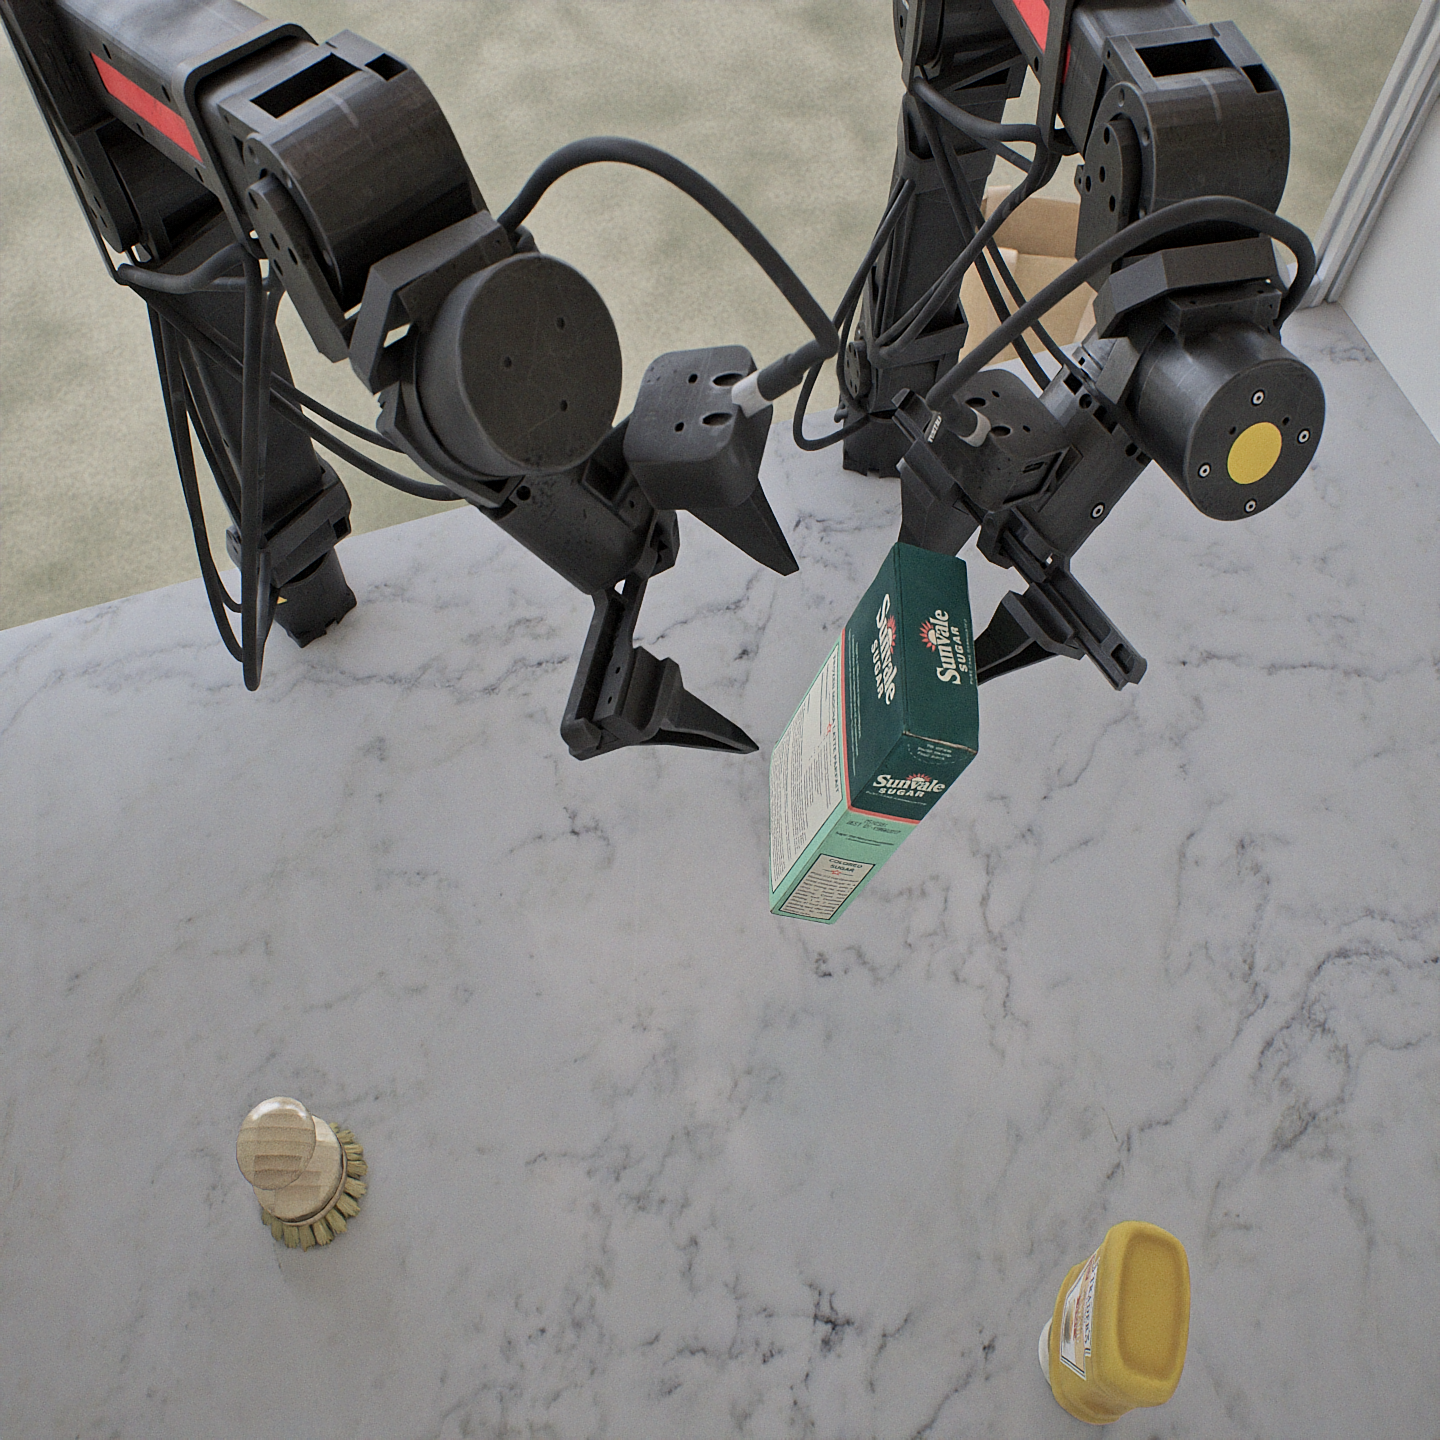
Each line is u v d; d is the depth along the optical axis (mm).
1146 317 531
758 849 869
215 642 941
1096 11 540
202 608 955
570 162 420
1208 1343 726
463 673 932
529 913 843
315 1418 699
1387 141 1008
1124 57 510
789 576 981
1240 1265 747
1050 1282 740
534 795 886
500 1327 723
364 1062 794
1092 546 1001
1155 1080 799
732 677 936
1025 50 602
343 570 975
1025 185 610
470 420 404
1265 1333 730
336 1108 780
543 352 413
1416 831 886
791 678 936
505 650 943
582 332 420
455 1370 712
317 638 944
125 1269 733
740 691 930
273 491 802
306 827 870
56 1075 786
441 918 840
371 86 439
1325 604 979
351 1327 721
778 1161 770
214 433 710
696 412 450
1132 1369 585
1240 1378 718
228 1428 695
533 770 895
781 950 835
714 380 457
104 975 817
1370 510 1024
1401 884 867
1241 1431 705
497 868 859
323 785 886
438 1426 698
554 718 916
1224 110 494
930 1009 818
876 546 997
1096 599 976
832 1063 799
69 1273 731
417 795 884
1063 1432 703
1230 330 500
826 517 1009
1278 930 849
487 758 899
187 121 483
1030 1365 719
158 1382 705
